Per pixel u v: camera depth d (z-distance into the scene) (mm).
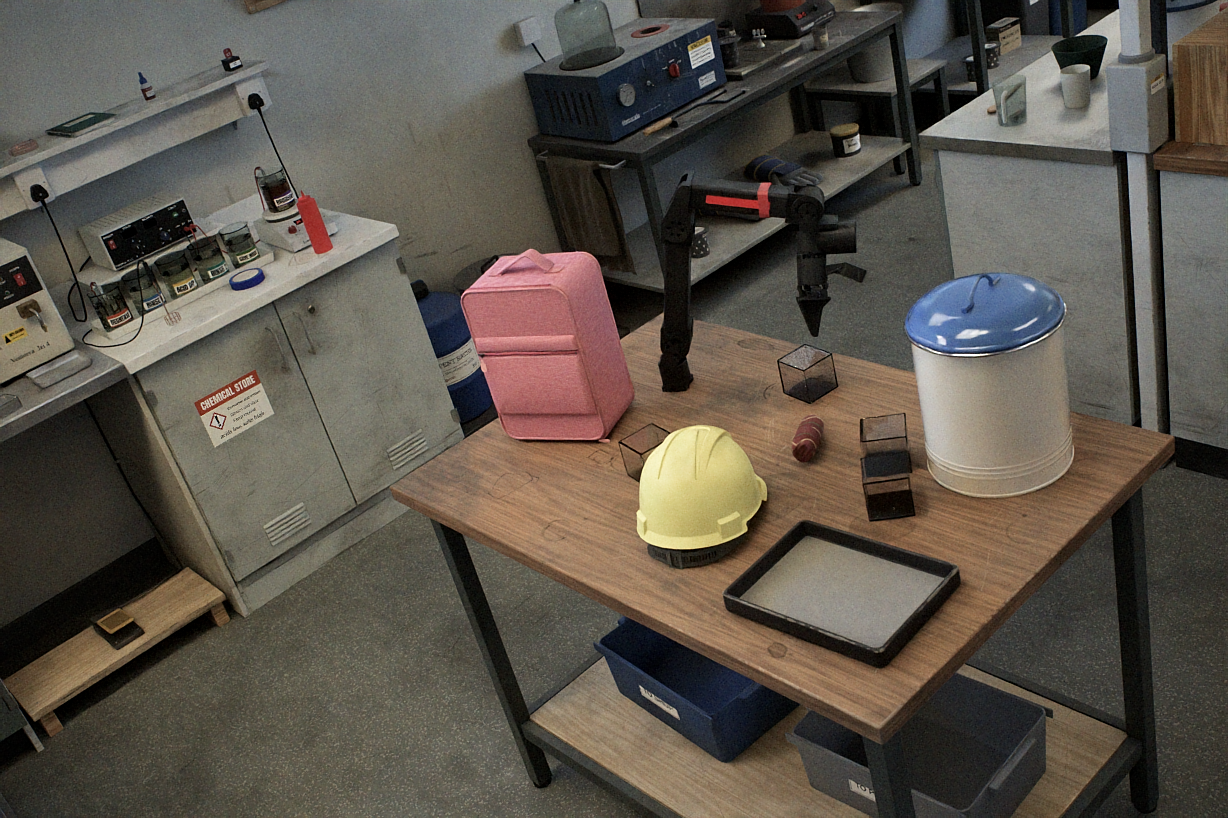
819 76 5956
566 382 2508
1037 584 1963
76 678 3690
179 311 3716
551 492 2474
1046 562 1969
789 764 2639
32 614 4067
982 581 1964
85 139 3656
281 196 3952
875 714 1780
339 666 3617
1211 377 3279
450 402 4249
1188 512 3331
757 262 5298
